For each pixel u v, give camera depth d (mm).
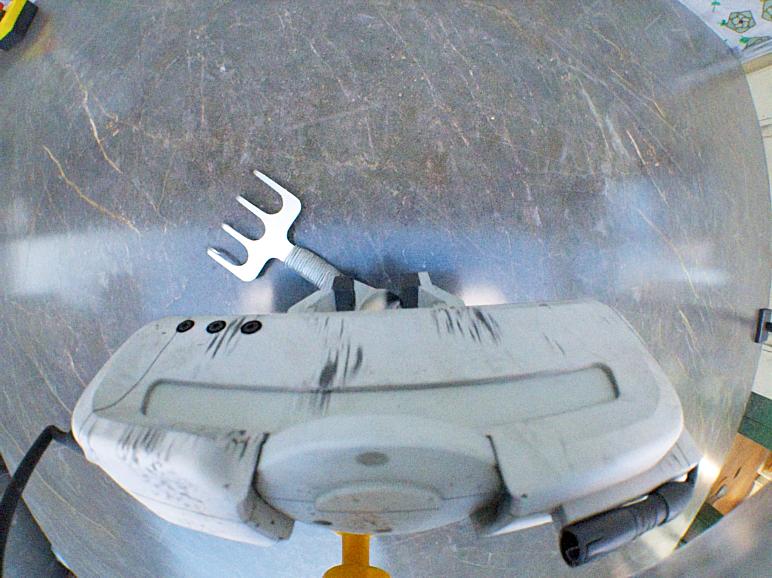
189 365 85
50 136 173
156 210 196
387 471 55
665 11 189
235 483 52
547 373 80
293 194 202
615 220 218
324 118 197
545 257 217
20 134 165
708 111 210
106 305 201
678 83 204
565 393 73
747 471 1490
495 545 254
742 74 205
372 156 202
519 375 79
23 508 890
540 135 206
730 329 248
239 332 100
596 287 223
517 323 98
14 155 168
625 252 222
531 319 100
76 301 198
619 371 73
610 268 222
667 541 311
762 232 239
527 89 201
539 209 213
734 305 245
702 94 207
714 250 231
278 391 80
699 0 155
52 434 65
